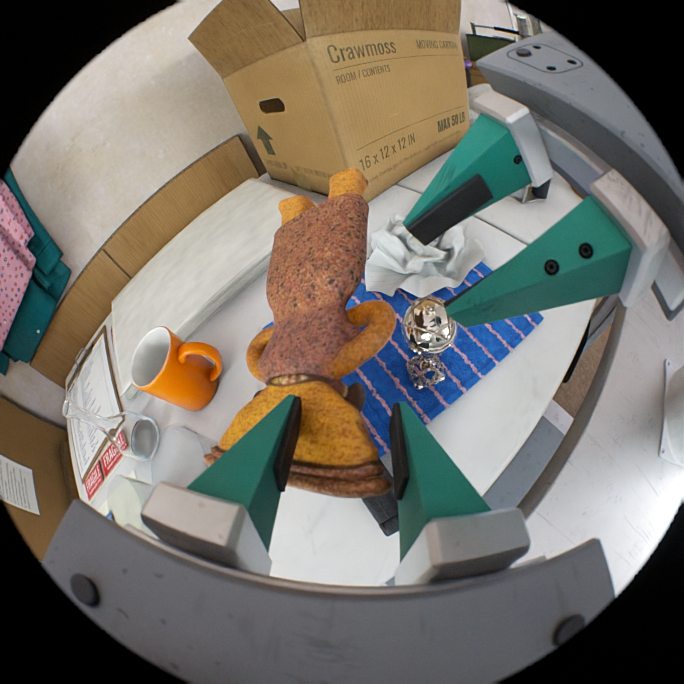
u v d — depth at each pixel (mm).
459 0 138
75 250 429
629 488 123
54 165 244
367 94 284
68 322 477
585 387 802
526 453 584
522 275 53
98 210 427
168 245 513
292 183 522
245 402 312
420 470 60
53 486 361
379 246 317
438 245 318
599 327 377
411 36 223
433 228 86
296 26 301
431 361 237
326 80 236
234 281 381
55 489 362
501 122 53
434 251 303
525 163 64
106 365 424
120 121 319
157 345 298
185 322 366
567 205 339
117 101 270
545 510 156
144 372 282
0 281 199
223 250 426
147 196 512
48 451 428
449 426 246
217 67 285
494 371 258
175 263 459
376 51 229
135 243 537
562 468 170
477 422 240
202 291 388
